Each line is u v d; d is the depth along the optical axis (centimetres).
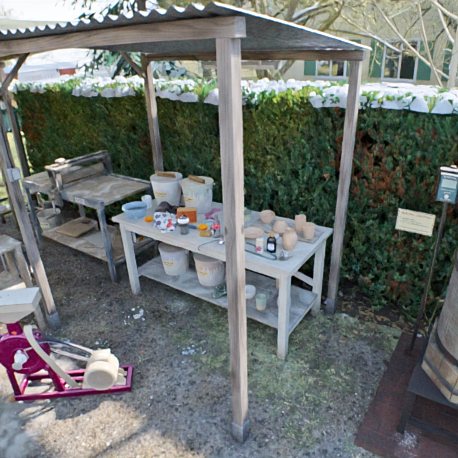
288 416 226.6
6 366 220.0
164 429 220.6
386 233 277.9
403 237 276.5
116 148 411.2
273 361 266.8
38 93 454.7
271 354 272.8
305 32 161.1
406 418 200.3
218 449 208.4
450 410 218.1
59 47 167.5
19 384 250.8
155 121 338.7
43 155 501.3
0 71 446.8
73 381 236.1
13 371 222.3
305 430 217.6
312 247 256.1
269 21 135.8
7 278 294.2
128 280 364.5
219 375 256.8
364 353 271.1
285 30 160.5
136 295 342.1
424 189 265.1
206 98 319.1
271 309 283.6
